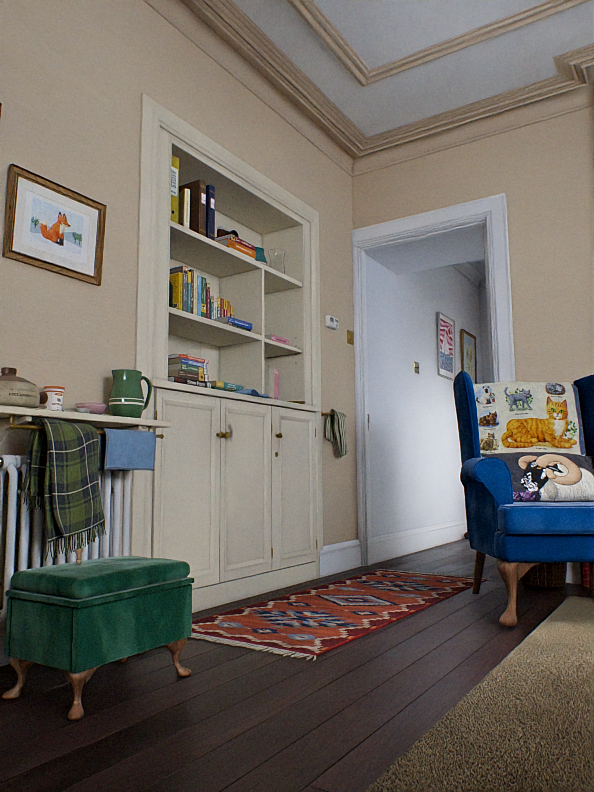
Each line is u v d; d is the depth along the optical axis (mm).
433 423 5360
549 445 3083
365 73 3406
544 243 3642
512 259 3734
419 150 4134
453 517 5615
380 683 1774
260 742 1388
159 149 2765
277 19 3023
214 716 1540
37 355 2178
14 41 2192
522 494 2808
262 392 3302
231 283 3489
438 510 5309
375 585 3325
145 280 2624
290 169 3706
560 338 3542
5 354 2077
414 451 4956
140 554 2492
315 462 3668
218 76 3176
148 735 1430
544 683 1708
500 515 2457
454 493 5684
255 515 3139
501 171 3824
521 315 3673
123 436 2163
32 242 2183
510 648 2120
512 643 2182
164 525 2605
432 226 4017
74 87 2399
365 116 3847
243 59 3303
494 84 3540
